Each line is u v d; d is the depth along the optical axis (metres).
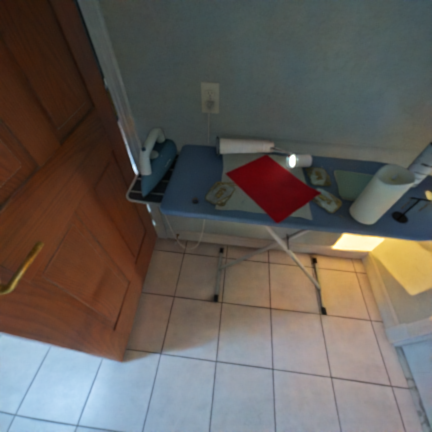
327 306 1.359
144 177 0.721
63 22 0.610
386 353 1.208
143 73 0.786
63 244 0.664
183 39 0.694
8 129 0.481
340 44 0.661
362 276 1.493
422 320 1.058
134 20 0.671
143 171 0.714
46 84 0.568
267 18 0.633
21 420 0.999
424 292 1.080
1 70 0.453
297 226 0.672
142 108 0.890
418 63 0.677
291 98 0.797
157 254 1.557
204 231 1.549
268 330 1.265
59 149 0.622
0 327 0.484
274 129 0.898
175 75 0.780
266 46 0.685
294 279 1.467
